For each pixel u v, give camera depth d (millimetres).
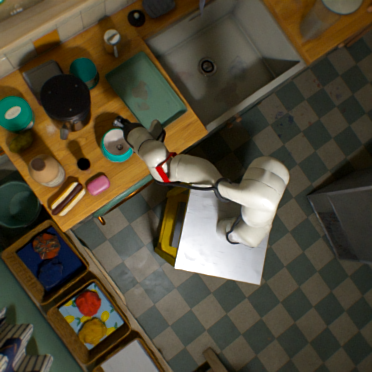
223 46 1823
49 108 1177
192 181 895
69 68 1355
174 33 1622
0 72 1346
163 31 1538
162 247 2166
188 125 1479
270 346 2371
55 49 1419
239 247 1478
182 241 1443
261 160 780
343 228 2252
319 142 2556
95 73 1368
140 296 2266
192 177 886
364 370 2461
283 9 1595
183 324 2293
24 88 1387
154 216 2324
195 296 2321
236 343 2337
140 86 1457
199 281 2334
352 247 2255
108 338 1912
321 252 2486
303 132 2543
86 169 1304
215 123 1539
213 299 2338
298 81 2572
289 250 2450
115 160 1345
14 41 907
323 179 2536
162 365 1980
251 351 2348
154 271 2293
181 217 2098
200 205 1467
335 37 1625
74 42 1434
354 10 1640
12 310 1617
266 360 2359
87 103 1203
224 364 2313
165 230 2178
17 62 1358
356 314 2487
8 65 1338
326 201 2292
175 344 2275
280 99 2537
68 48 1428
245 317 2361
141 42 1478
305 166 2523
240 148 2458
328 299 2464
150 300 2274
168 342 2269
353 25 1645
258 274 1481
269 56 1797
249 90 1824
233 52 1829
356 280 2509
